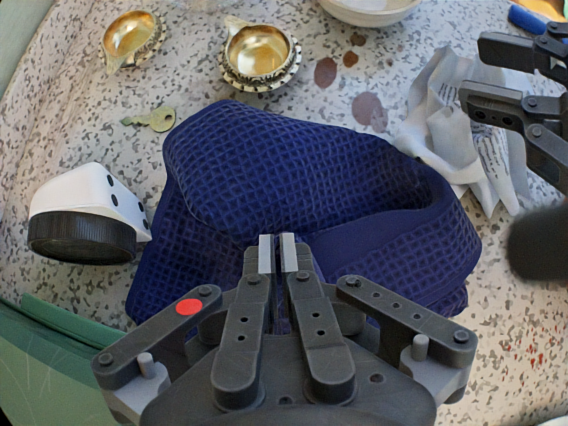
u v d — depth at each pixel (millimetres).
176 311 148
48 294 301
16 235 317
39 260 309
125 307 290
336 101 342
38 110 349
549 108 188
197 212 265
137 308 286
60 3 330
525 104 195
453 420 265
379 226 270
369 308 148
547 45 205
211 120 289
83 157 336
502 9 374
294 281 164
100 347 240
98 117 347
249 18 372
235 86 328
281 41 345
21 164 337
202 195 266
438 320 136
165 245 308
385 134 332
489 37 228
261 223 270
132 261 308
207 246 307
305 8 374
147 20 360
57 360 186
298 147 283
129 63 337
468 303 291
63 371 181
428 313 140
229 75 331
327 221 294
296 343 133
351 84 347
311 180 285
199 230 310
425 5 374
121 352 127
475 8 373
